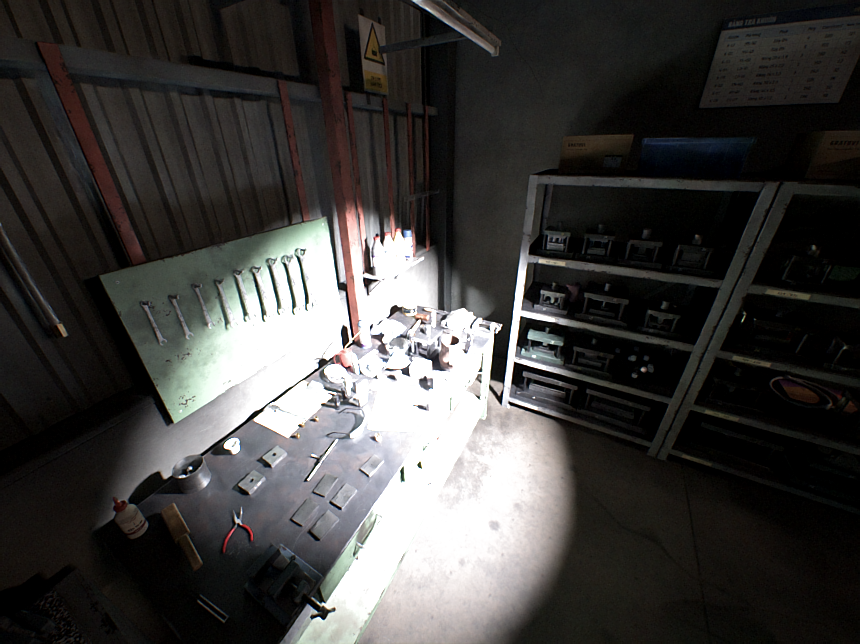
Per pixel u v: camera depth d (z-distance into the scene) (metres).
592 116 2.149
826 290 1.498
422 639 1.426
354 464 1.271
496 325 2.197
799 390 2.037
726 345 1.818
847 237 1.799
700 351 1.825
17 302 0.923
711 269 1.702
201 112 1.241
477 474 2.155
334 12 1.658
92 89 0.961
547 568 1.660
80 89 0.941
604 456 2.251
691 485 2.038
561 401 2.509
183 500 1.149
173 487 1.194
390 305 2.535
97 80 0.976
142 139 1.098
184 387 1.258
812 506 1.888
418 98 2.470
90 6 0.927
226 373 1.402
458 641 1.417
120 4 0.981
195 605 0.876
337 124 1.577
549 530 1.826
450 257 3.080
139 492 1.224
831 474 1.854
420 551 1.747
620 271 1.865
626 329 2.002
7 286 0.898
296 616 0.848
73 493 1.046
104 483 1.117
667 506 1.925
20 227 0.905
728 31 1.703
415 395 1.617
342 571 1.080
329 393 1.639
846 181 1.383
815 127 1.693
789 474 1.920
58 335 0.909
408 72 2.300
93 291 1.081
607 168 1.853
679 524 1.830
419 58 2.377
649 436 2.247
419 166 2.689
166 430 1.266
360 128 2.003
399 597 1.566
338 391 1.657
